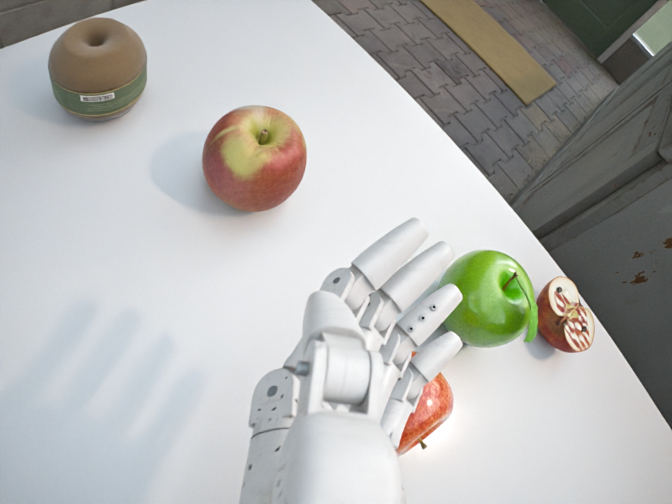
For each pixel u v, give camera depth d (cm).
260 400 12.1
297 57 42.1
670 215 50.0
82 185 28.3
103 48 25.7
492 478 30.1
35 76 30.3
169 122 33.2
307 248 33.0
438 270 16.2
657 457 37.7
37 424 21.0
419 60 179.1
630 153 64.5
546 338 36.4
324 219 34.7
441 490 28.3
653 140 55.3
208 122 34.6
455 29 204.7
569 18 285.5
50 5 100.6
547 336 36.1
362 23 176.3
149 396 24.4
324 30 45.8
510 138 179.0
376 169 39.1
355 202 36.6
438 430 30.3
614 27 262.7
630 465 35.7
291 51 42.2
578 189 74.0
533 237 43.6
